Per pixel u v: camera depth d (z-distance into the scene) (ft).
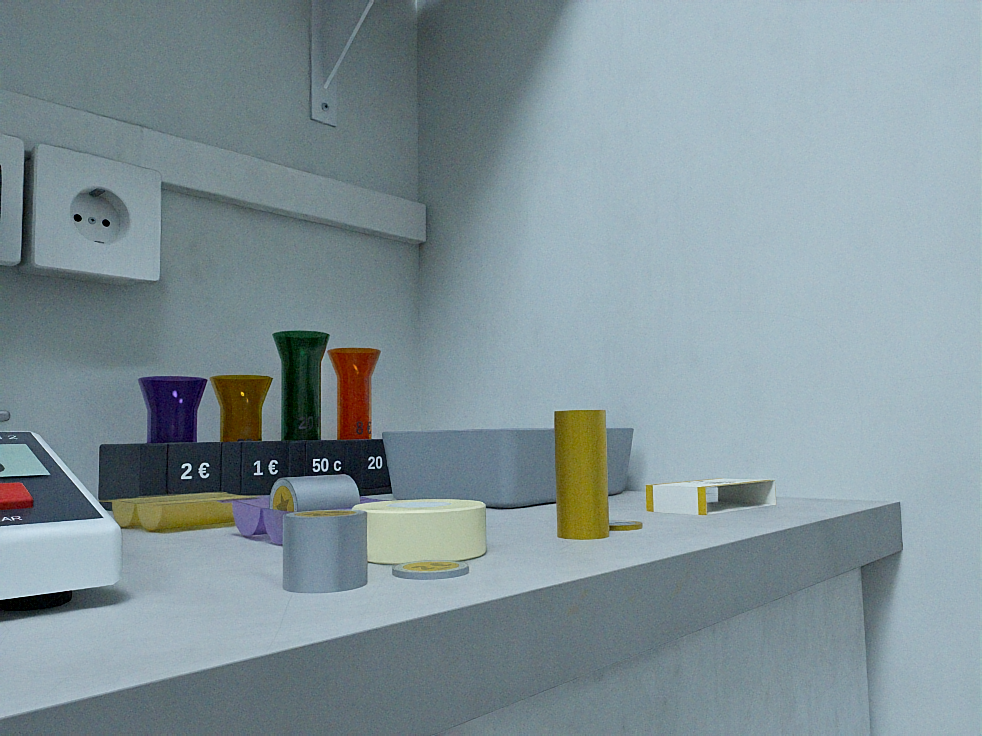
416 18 2.740
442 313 2.576
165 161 1.977
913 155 1.620
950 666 1.530
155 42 2.041
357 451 2.022
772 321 1.809
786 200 1.800
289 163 2.316
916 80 1.623
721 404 1.886
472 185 2.509
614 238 2.122
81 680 0.488
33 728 0.434
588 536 1.104
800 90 1.790
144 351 1.964
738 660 1.181
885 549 1.514
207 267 2.103
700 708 1.090
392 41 2.650
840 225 1.715
